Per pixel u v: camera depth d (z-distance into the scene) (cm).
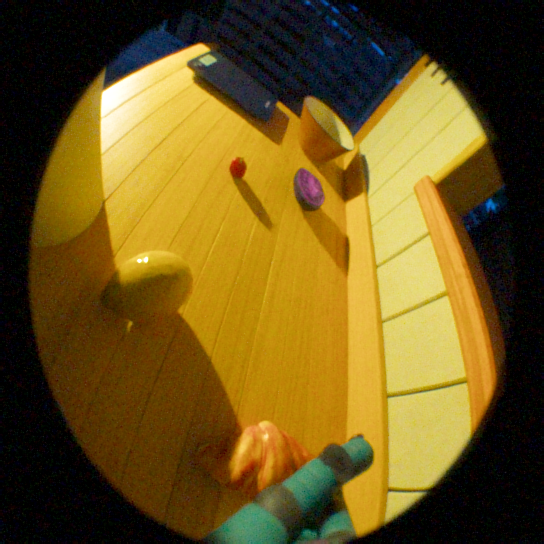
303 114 49.5
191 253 27.2
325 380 30.3
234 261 30.2
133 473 15.6
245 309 28.1
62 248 19.2
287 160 49.2
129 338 19.9
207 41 231.2
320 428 26.8
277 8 188.5
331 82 233.1
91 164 17.4
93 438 15.1
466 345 18.8
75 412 15.0
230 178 36.6
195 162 33.7
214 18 215.0
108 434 15.9
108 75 145.6
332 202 52.5
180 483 17.2
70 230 19.2
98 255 21.1
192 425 19.8
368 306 35.0
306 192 41.2
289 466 18.9
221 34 221.2
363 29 218.2
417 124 43.5
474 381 16.7
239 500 19.0
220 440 19.4
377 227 43.3
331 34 198.4
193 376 21.7
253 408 23.6
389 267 36.3
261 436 20.1
